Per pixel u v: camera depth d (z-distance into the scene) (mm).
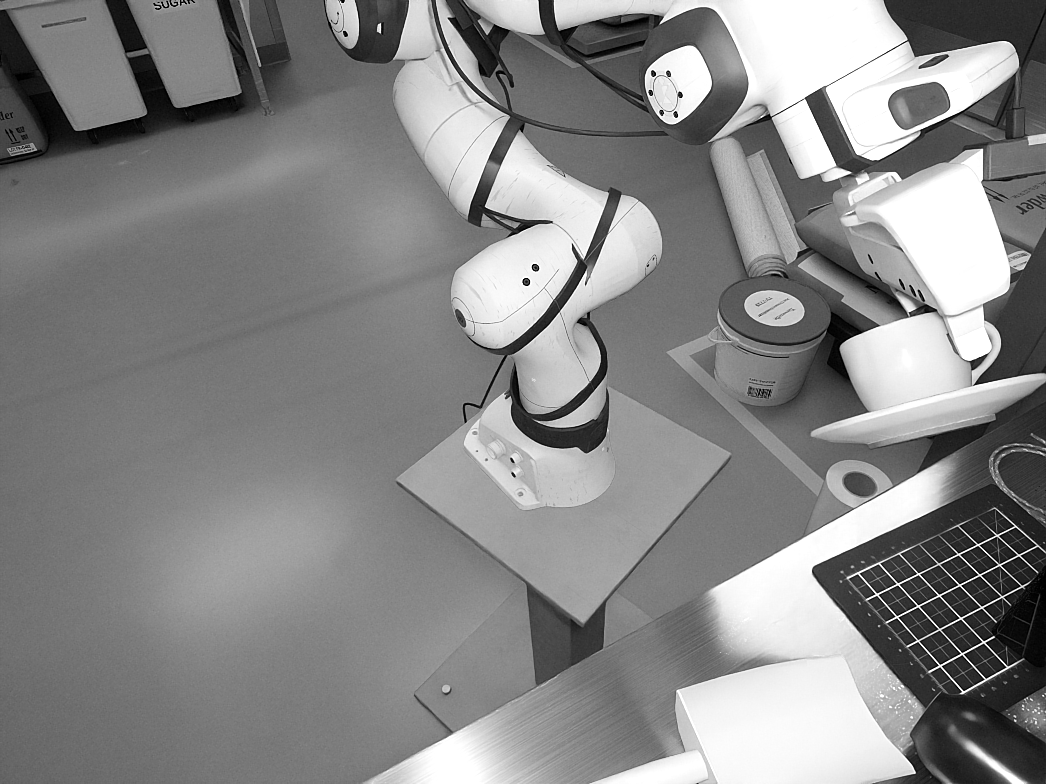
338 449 2018
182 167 3306
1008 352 988
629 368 2204
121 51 3276
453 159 765
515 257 707
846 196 512
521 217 799
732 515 1801
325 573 1733
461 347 2310
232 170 3263
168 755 1447
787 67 442
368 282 2590
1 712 1525
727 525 1781
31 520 1887
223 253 2770
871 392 489
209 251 2784
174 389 2227
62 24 3098
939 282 396
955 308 400
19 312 2552
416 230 2827
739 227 2571
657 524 934
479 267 705
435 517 1837
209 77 3506
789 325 1919
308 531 1823
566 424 870
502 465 1004
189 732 1478
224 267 2700
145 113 3478
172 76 3427
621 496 969
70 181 3255
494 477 991
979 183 386
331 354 2313
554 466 917
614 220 752
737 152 2907
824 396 2082
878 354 479
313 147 3395
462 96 771
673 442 1034
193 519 1866
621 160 3167
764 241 2441
